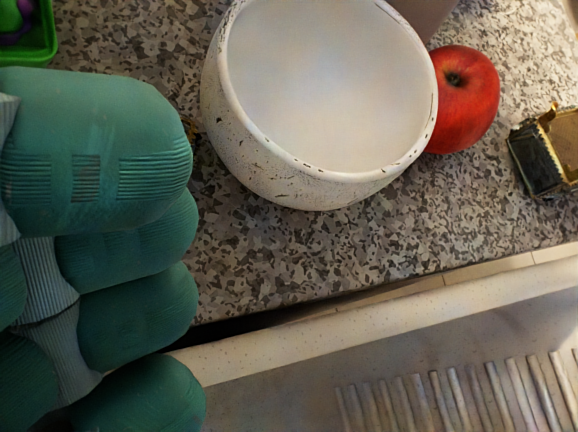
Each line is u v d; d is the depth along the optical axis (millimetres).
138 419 80
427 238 338
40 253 60
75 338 75
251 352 278
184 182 52
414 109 286
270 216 305
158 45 313
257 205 304
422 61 275
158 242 68
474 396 463
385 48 297
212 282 282
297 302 298
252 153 237
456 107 304
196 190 294
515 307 441
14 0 235
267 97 310
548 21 448
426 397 495
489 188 369
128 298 78
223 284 283
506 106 399
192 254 282
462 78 313
